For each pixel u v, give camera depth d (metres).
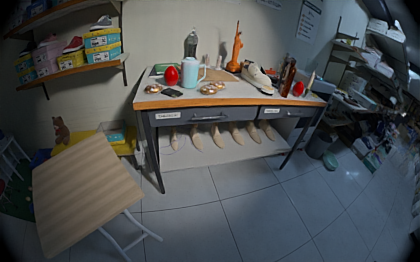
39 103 0.721
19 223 0.379
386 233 0.596
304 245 0.754
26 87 0.435
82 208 0.289
